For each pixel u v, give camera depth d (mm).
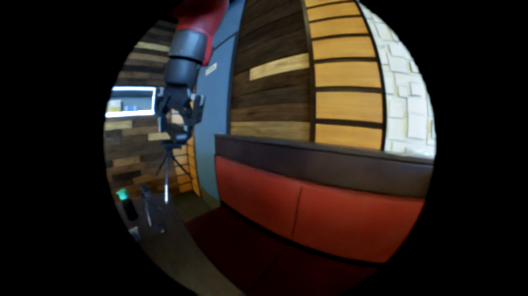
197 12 99
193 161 1554
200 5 84
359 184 349
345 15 330
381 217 261
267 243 566
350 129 453
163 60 1083
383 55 459
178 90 179
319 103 524
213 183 1252
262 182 573
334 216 375
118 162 748
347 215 345
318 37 460
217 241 532
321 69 488
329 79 475
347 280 244
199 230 585
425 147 367
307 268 374
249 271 366
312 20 446
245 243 554
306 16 463
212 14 118
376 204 283
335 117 488
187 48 135
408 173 228
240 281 302
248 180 630
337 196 375
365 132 413
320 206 409
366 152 330
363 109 407
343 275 280
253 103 789
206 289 126
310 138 580
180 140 187
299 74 579
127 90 761
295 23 527
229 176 732
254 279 323
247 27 763
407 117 449
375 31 426
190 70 164
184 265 176
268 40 662
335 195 380
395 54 393
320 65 487
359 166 349
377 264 252
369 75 359
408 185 224
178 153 1566
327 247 388
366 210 302
